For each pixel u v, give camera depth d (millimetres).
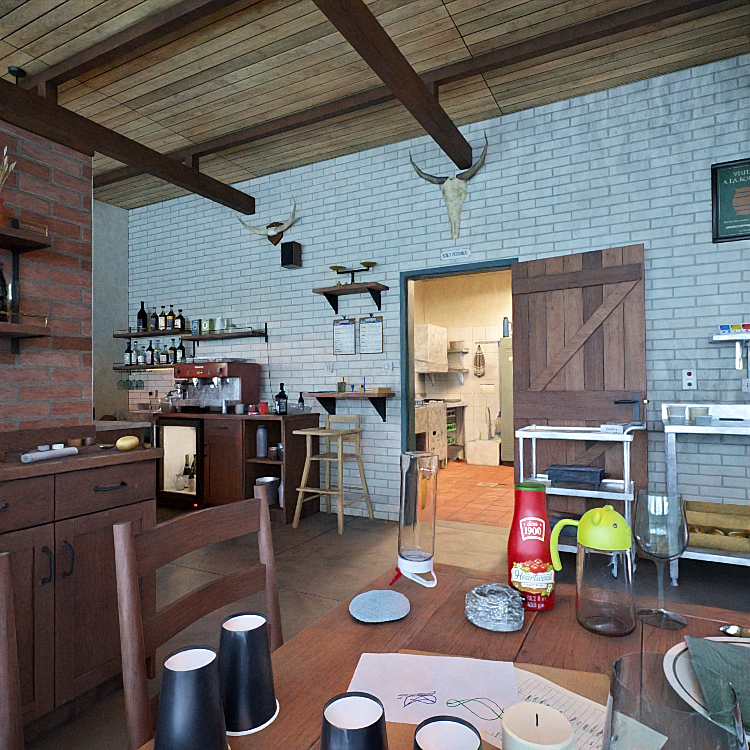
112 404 5733
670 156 3408
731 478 3236
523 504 889
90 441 2121
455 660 706
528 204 3834
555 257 3652
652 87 3463
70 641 1702
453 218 4046
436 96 3378
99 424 3380
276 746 548
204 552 3542
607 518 791
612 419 3408
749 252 3205
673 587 2857
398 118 3965
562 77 3456
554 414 3630
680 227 3377
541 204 3791
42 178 2064
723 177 3262
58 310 2110
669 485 2891
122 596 795
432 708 603
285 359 4872
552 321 3661
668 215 3412
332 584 2947
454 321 7974
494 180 3956
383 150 4406
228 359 4652
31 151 2029
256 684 580
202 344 5374
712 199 3277
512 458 7083
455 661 703
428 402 7802
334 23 2413
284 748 545
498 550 3526
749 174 3199
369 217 4463
